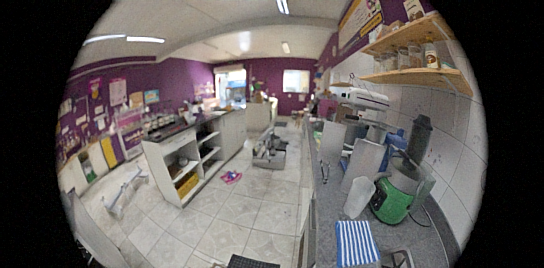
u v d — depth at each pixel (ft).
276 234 3.866
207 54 13.913
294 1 4.174
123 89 6.095
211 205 4.837
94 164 3.345
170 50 8.225
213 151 6.621
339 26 5.236
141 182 5.223
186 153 5.343
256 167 7.688
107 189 3.587
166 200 4.566
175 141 3.766
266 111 13.969
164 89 11.568
